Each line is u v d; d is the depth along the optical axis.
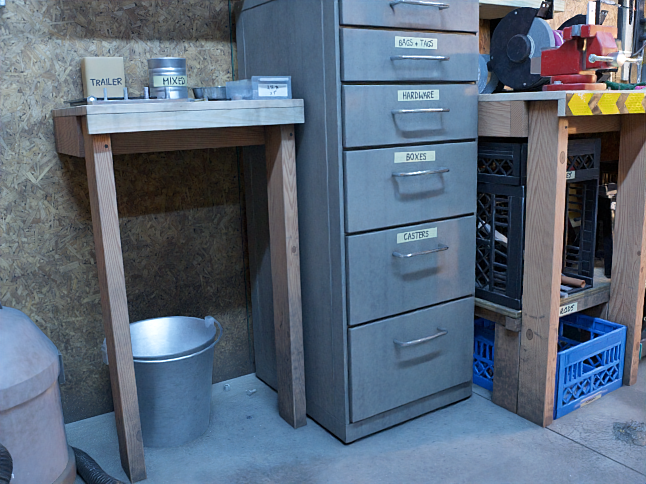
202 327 1.704
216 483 1.394
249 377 1.952
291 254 1.533
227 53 1.766
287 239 1.520
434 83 1.496
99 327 1.691
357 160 1.391
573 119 1.584
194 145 1.445
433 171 1.468
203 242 1.820
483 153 1.622
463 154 1.567
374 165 1.419
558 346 2.110
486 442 1.526
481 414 1.667
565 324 2.103
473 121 1.568
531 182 1.508
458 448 1.504
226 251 1.865
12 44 1.464
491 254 1.647
